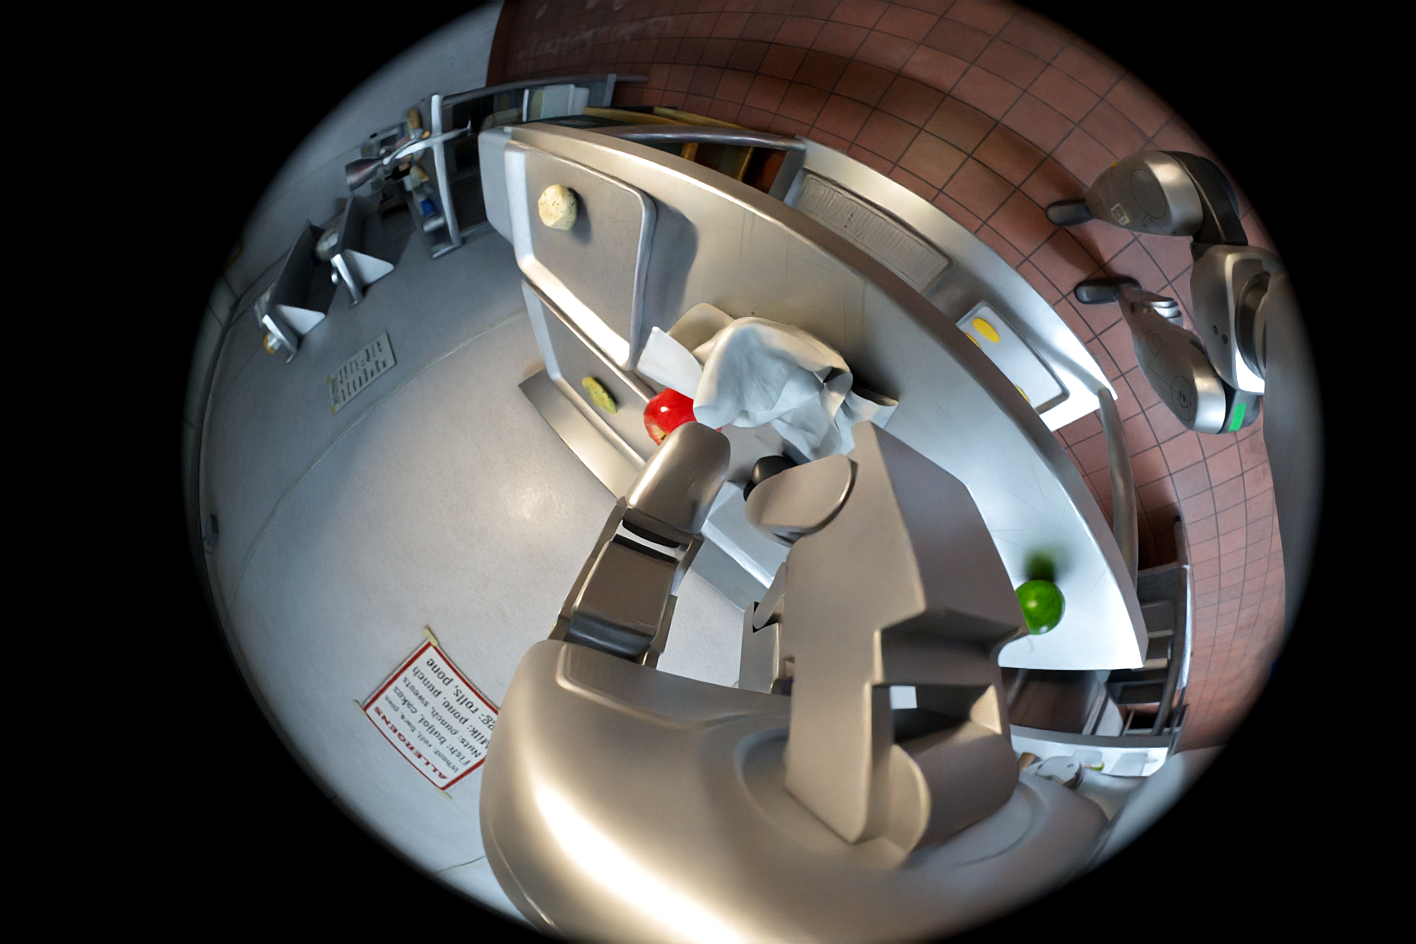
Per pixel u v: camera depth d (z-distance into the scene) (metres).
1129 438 0.610
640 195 0.166
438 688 0.358
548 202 0.215
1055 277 0.541
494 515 0.574
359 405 0.503
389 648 0.343
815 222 0.171
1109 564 0.141
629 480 0.682
